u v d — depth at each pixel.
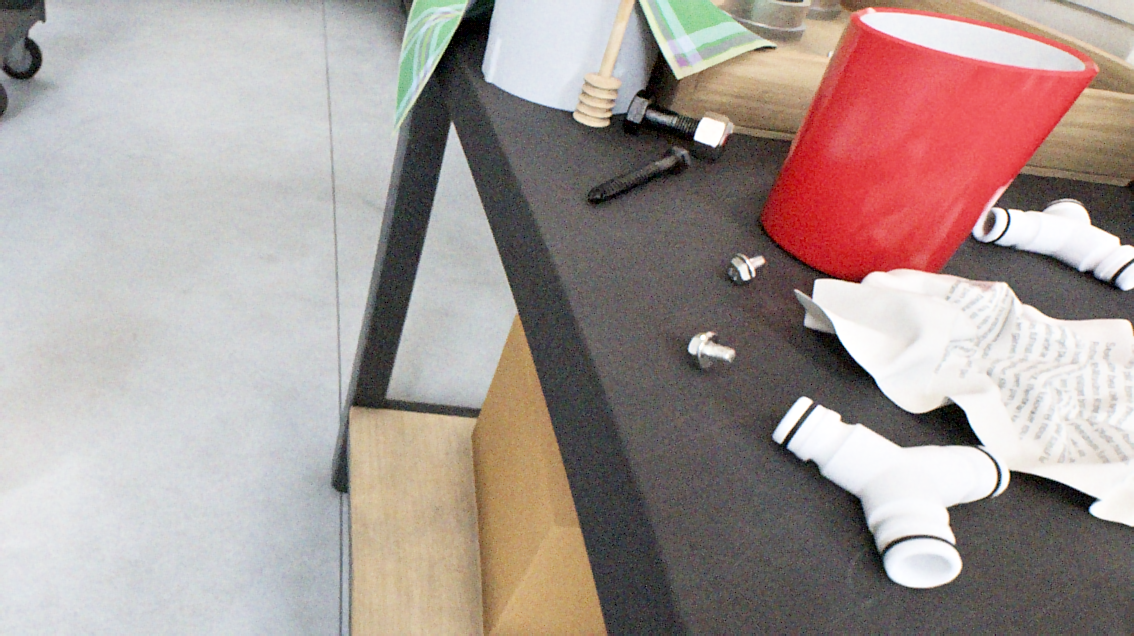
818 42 0.536
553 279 0.295
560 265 0.297
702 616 0.177
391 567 0.916
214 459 1.326
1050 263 0.299
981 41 0.264
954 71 0.229
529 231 0.328
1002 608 0.172
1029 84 0.220
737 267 0.280
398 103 0.587
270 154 2.202
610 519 0.224
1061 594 0.174
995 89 0.224
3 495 1.274
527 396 0.833
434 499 0.993
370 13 3.305
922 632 0.168
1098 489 0.189
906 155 0.250
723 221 0.325
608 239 0.312
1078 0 0.475
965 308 0.245
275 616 1.093
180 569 1.159
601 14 0.380
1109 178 0.359
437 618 0.860
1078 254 0.289
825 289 0.264
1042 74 0.217
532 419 0.802
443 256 1.792
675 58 0.359
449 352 1.527
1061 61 0.240
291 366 1.503
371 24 3.176
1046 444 0.210
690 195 0.344
